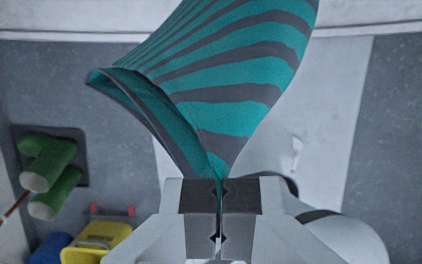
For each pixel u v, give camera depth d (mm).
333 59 587
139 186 1723
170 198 98
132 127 1562
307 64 596
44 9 540
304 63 596
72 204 1860
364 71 590
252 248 98
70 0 527
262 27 182
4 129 1642
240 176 485
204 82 148
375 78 1308
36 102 1582
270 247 89
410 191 1509
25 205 1871
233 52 166
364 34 483
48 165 1421
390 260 1705
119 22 530
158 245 89
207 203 95
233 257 103
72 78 1494
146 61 217
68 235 1967
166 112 210
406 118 1363
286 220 87
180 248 100
